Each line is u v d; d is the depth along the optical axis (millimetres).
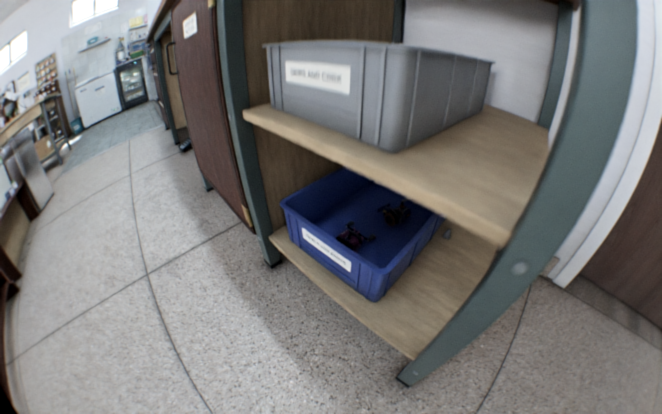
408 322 458
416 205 781
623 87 61
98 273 588
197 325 537
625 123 314
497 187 239
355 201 793
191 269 694
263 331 555
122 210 907
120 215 875
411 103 263
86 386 232
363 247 632
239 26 353
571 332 457
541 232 139
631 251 419
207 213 932
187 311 566
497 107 611
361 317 471
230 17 331
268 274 712
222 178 690
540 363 412
